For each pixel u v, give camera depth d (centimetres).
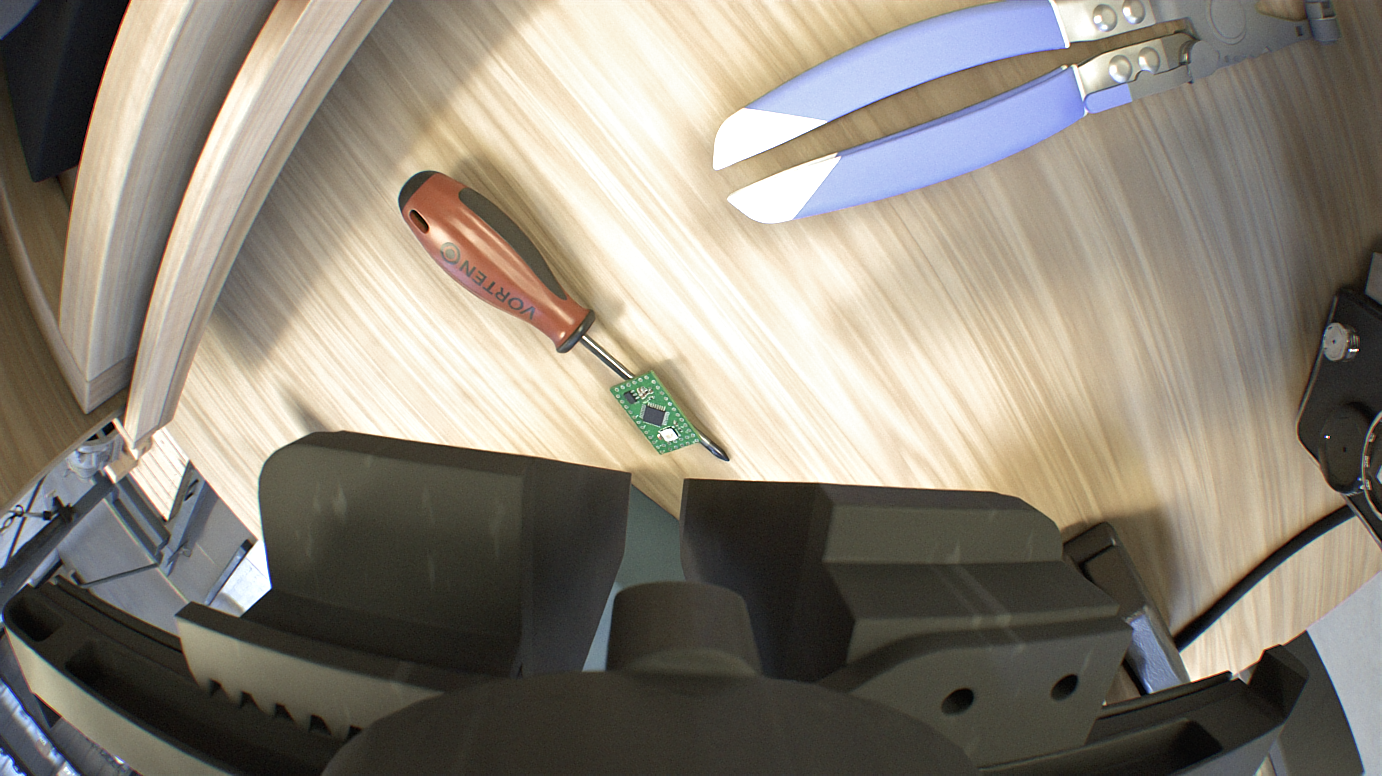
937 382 19.0
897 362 18.9
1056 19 12.6
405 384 22.9
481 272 17.0
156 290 14.0
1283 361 16.1
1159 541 20.5
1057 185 15.5
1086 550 19.9
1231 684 5.8
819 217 17.2
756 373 20.0
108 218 10.9
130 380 18.4
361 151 18.4
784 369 19.7
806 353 19.3
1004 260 16.8
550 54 16.2
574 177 17.9
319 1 9.7
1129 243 15.7
